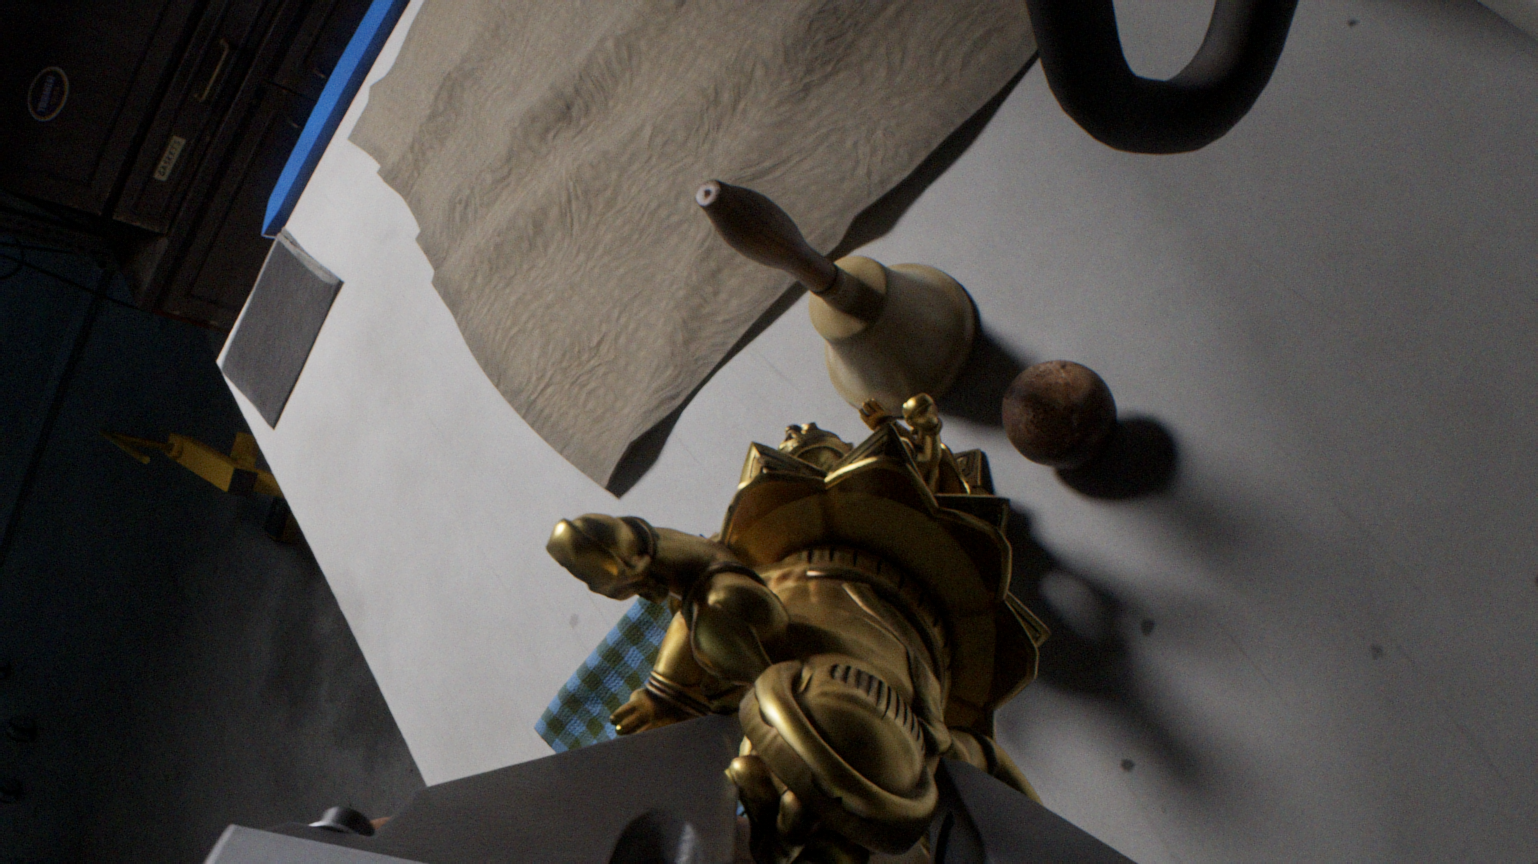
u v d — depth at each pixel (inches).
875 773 3.85
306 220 34.02
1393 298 9.10
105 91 49.61
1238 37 7.12
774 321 18.65
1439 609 9.26
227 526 102.77
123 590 125.83
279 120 54.43
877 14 15.30
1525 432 7.87
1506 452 8.15
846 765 3.71
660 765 4.34
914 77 15.06
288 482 34.65
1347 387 9.96
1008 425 13.87
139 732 120.26
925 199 15.47
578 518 5.36
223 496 103.71
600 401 22.69
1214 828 12.31
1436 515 9.14
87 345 143.27
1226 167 10.79
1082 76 7.49
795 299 18.18
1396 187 8.65
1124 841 13.54
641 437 21.36
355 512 31.25
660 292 20.78
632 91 21.07
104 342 136.98
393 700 29.59
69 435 147.38
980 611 6.47
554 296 23.63
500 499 25.79
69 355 150.35
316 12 48.88
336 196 32.37
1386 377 9.43
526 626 25.07
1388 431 9.55
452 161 26.81
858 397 16.91
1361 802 10.39
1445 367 8.67
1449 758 9.28
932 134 14.84
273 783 94.20
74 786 138.96
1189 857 12.65
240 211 59.17
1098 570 13.71
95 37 46.58
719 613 5.32
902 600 6.08
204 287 63.20
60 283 158.03
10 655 168.02
